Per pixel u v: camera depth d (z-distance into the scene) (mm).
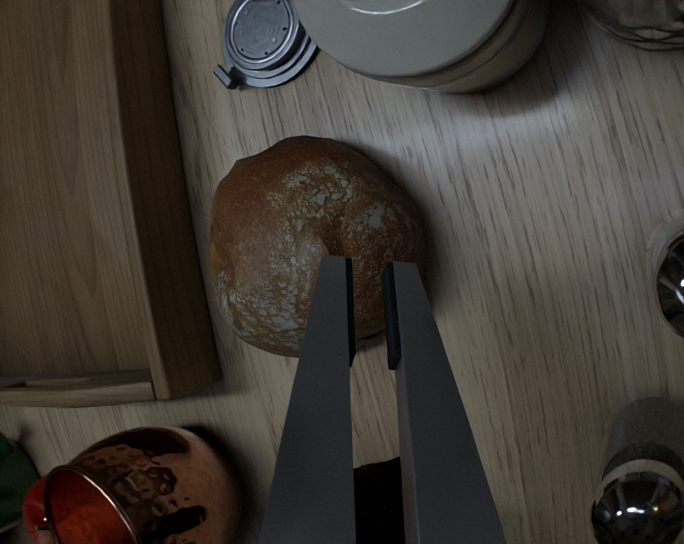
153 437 320
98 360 391
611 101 233
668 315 160
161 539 279
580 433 256
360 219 248
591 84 236
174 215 334
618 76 230
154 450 309
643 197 232
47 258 408
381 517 255
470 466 142
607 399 249
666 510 162
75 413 428
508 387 270
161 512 284
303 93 303
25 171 412
